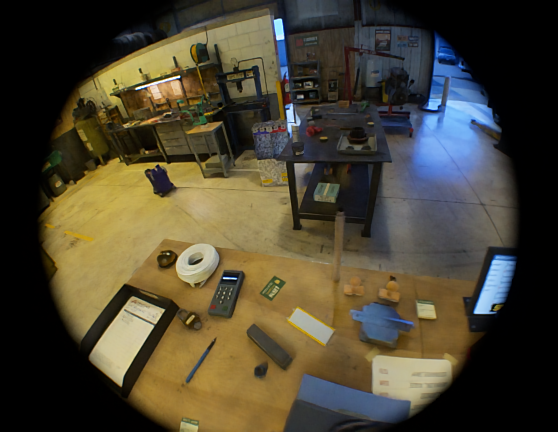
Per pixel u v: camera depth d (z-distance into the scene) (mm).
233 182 3360
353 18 5271
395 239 2006
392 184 2712
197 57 3172
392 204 2408
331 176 2683
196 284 789
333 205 2223
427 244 1895
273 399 479
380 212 2333
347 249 2003
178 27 6443
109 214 3192
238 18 2956
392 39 5212
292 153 1783
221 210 2803
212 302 688
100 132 4876
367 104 2652
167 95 4153
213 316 679
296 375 517
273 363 548
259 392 495
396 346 529
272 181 3057
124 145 5268
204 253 833
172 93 4095
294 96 7116
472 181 2523
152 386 520
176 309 700
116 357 583
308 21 5649
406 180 2739
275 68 3344
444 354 483
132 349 605
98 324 648
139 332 650
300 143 1745
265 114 3572
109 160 5619
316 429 286
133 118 4774
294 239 2203
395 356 511
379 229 2139
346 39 5587
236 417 453
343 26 5379
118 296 731
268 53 3214
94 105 4690
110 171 4835
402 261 1803
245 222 2536
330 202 2267
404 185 2659
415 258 1803
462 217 2075
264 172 2970
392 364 497
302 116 5771
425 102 5266
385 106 5651
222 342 609
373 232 2120
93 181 4541
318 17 5509
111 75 4168
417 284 658
